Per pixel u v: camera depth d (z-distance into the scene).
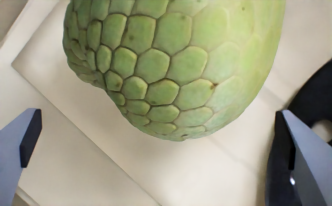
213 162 0.375
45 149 0.411
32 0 0.435
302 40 0.370
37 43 0.424
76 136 0.405
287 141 0.229
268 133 0.367
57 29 0.421
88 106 0.405
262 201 0.362
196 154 0.378
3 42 0.437
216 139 0.376
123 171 0.392
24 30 0.430
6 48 0.432
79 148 0.403
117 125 0.397
